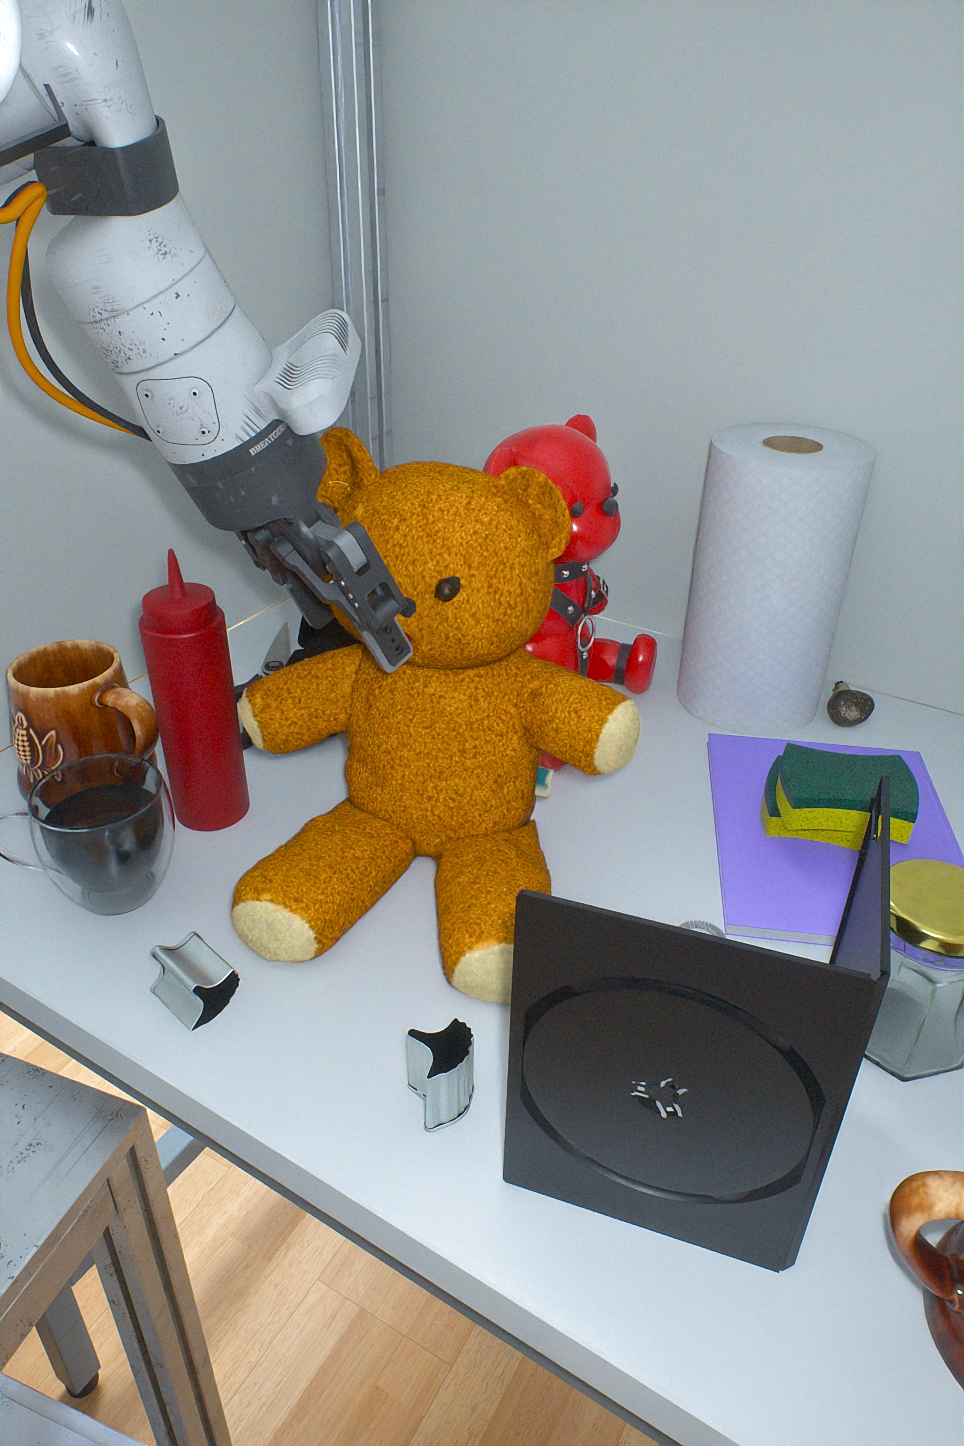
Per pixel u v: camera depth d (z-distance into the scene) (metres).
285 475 0.506
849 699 0.840
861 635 0.891
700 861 0.700
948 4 0.664
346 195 0.932
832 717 0.849
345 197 0.934
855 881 0.496
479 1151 0.505
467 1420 1.082
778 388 0.833
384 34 0.876
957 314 0.741
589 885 0.677
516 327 0.935
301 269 0.934
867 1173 0.498
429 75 0.871
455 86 0.863
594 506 0.740
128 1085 0.597
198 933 0.633
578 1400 1.100
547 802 0.756
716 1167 0.432
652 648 0.865
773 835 0.710
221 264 0.851
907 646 0.874
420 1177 0.492
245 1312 1.174
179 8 0.746
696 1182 0.442
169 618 0.629
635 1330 0.432
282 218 0.895
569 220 0.863
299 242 0.921
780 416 0.843
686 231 0.816
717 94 0.760
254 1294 1.192
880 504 0.832
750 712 0.831
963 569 0.820
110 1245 0.652
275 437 0.495
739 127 0.762
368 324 0.978
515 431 0.985
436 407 1.022
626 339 0.884
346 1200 0.487
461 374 0.989
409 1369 1.124
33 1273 0.540
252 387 0.479
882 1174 0.497
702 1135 0.425
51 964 0.608
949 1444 0.397
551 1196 0.483
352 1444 1.061
